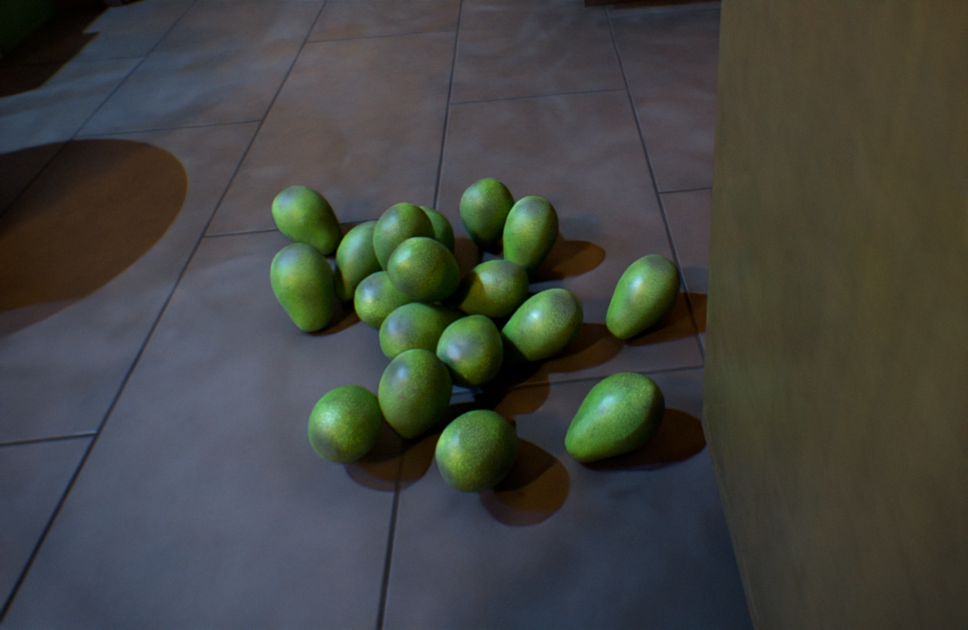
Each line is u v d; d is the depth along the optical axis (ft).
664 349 2.627
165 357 2.697
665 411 2.413
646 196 3.369
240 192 3.532
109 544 2.124
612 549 2.049
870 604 0.927
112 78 4.603
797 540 1.224
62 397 2.567
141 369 2.655
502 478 2.110
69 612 1.975
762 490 1.431
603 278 2.939
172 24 5.276
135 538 2.136
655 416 2.207
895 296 0.777
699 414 2.398
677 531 2.083
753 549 1.556
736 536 1.721
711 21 4.925
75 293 3.000
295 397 2.523
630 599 1.939
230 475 2.289
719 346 1.716
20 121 4.201
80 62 4.817
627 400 2.189
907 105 0.712
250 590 2.001
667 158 3.615
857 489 0.935
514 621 1.907
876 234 0.809
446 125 3.962
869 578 0.922
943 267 0.673
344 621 1.925
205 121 4.109
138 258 3.164
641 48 4.633
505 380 2.544
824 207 0.959
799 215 1.062
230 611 1.958
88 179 3.681
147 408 2.513
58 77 4.648
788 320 1.161
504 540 2.083
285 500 2.212
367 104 4.189
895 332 0.785
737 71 1.329
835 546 1.038
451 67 4.527
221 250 3.183
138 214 3.423
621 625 1.888
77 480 2.299
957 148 0.632
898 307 0.772
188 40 5.032
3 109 4.329
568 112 4.020
